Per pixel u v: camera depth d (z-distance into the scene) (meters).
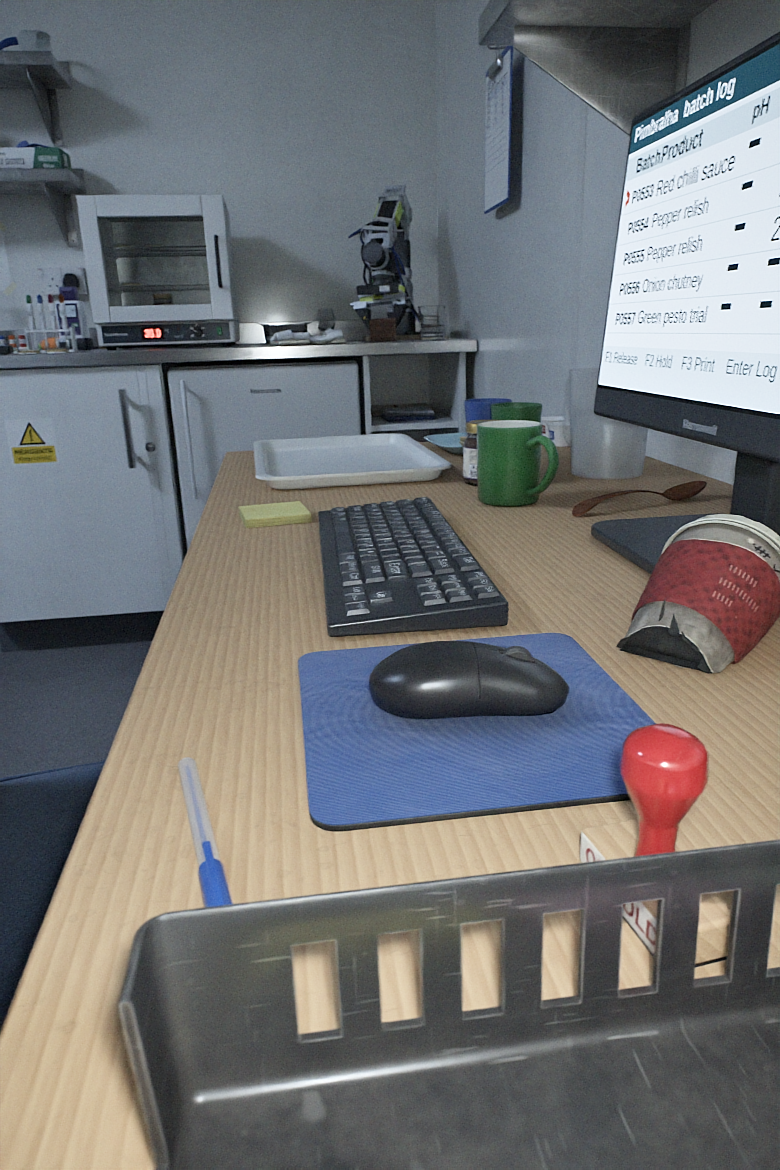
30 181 2.348
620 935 0.232
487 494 0.962
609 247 1.386
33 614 2.403
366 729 0.431
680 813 0.272
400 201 2.458
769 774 0.384
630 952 0.279
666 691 0.473
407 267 2.603
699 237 0.707
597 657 0.523
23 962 0.631
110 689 2.212
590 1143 0.210
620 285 0.867
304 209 2.690
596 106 1.112
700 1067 0.231
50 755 1.873
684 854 0.228
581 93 1.104
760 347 0.616
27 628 2.485
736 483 0.749
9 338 2.435
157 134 2.563
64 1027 0.256
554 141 1.609
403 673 0.423
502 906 0.224
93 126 2.531
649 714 0.446
